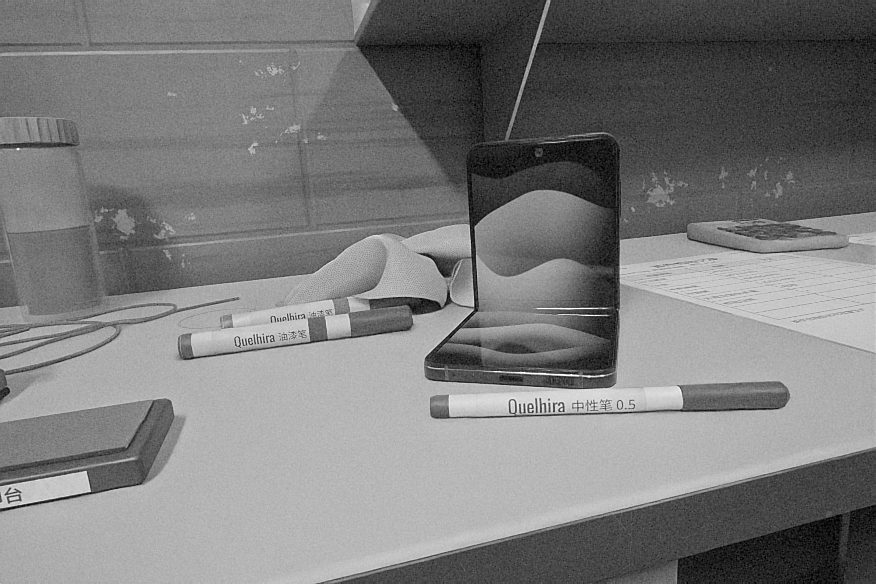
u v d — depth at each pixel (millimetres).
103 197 586
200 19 579
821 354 284
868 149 843
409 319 374
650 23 619
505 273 376
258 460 215
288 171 630
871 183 857
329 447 222
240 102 604
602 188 344
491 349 300
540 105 694
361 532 167
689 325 348
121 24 562
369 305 424
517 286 375
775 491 188
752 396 224
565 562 170
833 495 195
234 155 612
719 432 212
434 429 231
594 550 172
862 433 204
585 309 363
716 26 656
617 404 230
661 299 416
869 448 198
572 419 231
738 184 793
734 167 786
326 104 627
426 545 160
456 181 684
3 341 430
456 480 192
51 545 171
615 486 182
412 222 679
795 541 959
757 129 784
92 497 197
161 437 231
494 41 617
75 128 486
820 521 967
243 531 172
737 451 198
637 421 225
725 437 208
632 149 738
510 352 293
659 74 729
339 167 644
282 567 154
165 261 614
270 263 644
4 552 170
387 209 668
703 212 786
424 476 196
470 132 677
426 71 650
